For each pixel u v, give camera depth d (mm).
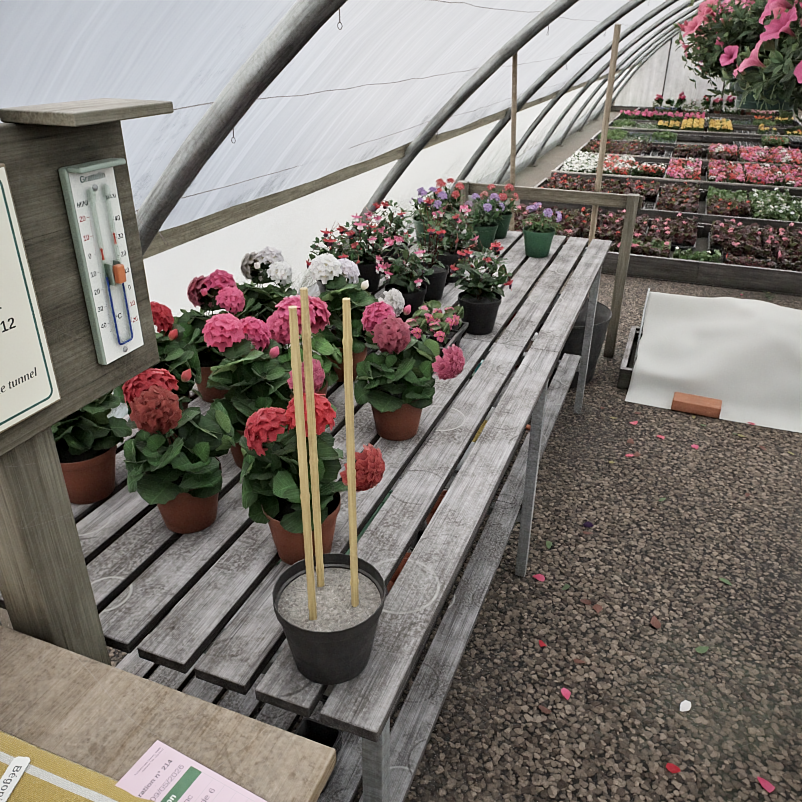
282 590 897
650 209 6076
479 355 1792
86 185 722
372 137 2685
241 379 1276
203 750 690
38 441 761
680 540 2321
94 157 742
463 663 1860
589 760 1613
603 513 2449
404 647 936
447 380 1661
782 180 7348
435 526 1167
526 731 1679
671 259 4728
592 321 2888
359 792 1541
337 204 3143
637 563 2218
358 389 1378
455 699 1759
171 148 1489
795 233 5184
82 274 747
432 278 2101
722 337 3185
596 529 2369
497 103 4379
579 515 2438
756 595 2094
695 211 5989
